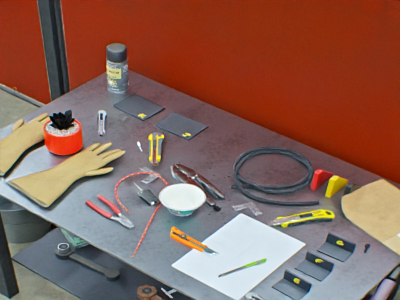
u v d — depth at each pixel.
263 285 2.293
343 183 2.555
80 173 2.569
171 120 2.791
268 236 2.424
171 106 2.854
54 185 2.523
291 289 2.278
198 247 2.372
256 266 2.340
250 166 2.641
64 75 3.401
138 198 2.529
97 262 3.082
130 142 2.715
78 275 3.035
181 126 2.769
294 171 2.628
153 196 2.515
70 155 2.664
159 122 2.782
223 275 2.311
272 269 2.334
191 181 2.568
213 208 2.503
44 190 2.507
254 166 2.641
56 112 2.819
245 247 2.391
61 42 3.258
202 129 2.760
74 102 2.860
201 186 2.571
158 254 2.367
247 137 2.743
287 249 2.389
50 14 3.154
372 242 2.415
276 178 2.603
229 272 2.320
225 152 2.687
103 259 3.093
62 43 3.263
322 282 2.304
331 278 2.315
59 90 3.477
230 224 2.456
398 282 2.812
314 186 2.547
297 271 2.331
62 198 2.523
